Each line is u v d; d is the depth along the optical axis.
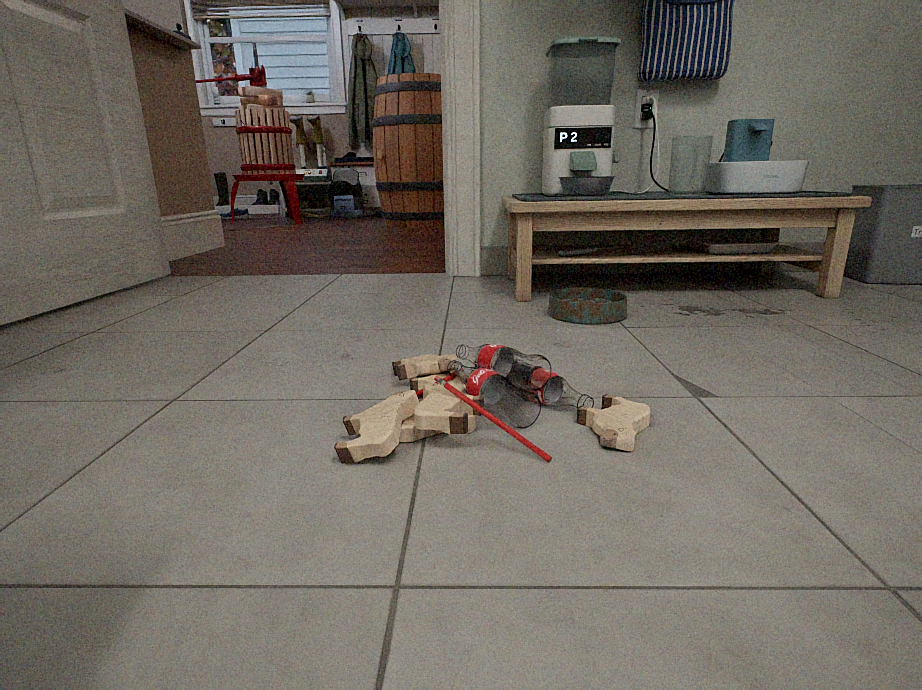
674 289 1.599
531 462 0.648
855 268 1.685
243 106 3.983
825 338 1.108
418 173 3.542
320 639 0.404
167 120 2.354
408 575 0.467
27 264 1.340
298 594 0.448
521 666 0.379
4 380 0.949
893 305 1.368
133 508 0.571
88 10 1.540
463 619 0.420
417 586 0.456
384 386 0.893
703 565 0.473
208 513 0.560
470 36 1.638
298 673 0.376
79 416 0.796
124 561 0.491
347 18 4.830
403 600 0.440
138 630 0.415
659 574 0.464
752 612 0.422
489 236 1.836
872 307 1.351
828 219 1.402
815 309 1.341
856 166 1.744
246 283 1.804
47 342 1.170
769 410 0.778
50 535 0.529
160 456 0.677
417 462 0.654
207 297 1.595
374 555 0.493
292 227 3.882
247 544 0.511
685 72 1.603
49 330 1.268
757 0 1.610
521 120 1.724
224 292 1.665
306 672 0.377
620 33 1.644
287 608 0.433
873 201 1.603
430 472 0.630
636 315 1.315
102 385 0.917
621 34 1.645
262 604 0.438
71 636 0.411
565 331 1.188
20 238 1.320
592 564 0.477
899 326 1.184
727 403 0.804
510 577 0.463
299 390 0.882
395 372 0.932
